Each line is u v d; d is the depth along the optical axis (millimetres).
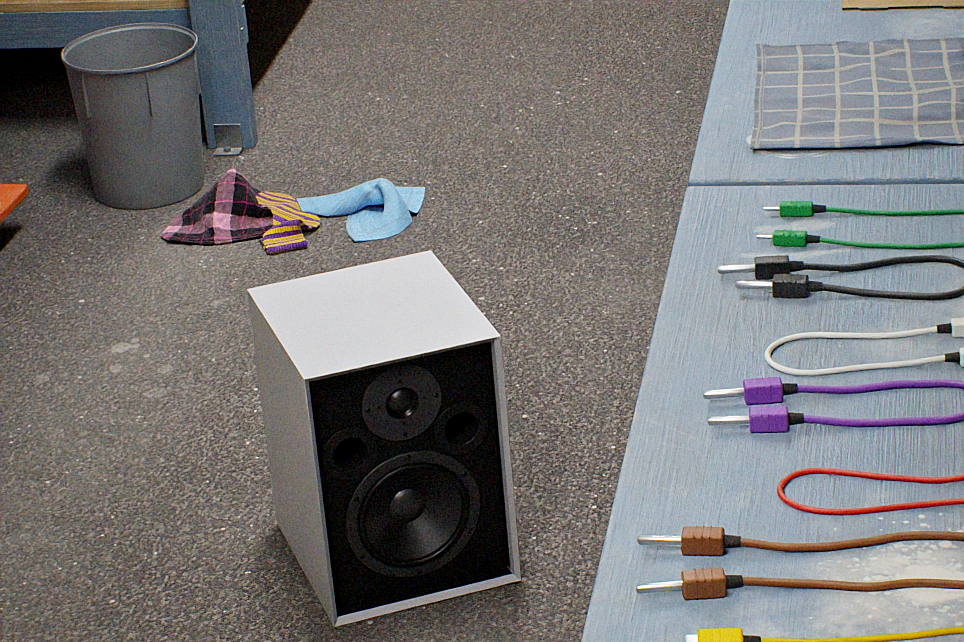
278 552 3581
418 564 3434
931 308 2053
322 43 5401
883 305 2065
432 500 3430
